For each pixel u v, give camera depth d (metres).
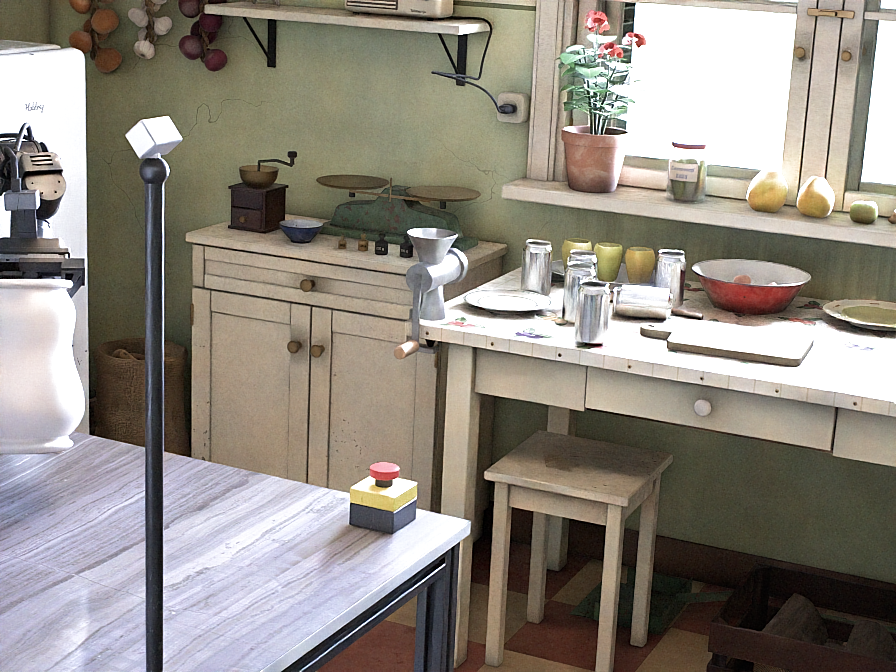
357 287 3.873
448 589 2.240
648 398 3.223
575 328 3.253
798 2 3.689
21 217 2.221
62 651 1.812
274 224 4.102
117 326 4.650
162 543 1.635
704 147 3.746
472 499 3.472
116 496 2.276
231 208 4.090
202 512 2.233
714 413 3.172
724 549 4.015
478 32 3.996
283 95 4.262
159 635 1.657
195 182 4.434
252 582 2.016
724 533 4.008
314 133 4.248
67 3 4.484
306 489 2.337
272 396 4.041
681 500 4.037
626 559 4.126
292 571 2.054
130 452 2.454
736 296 3.525
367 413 3.936
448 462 3.432
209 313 4.059
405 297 3.825
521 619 3.794
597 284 3.265
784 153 3.775
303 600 1.972
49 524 2.166
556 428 3.990
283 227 3.945
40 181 2.241
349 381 3.938
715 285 3.541
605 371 3.249
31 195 2.166
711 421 3.178
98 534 2.141
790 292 3.530
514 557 4.150
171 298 4.550
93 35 4.373
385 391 3.902
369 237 4.029
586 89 3.851
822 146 3.735
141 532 2.154
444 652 2.261
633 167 3.947
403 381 3.875
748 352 3.188
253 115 4.313
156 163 1.530
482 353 3.363
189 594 1.973
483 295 3.551
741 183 3.833
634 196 3.829
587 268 3.370
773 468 3.918
